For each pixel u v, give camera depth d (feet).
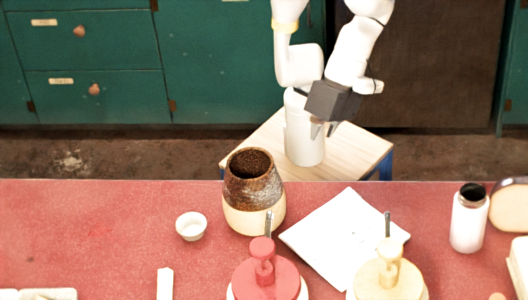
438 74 10.190
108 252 6.014
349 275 5.694
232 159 5.880
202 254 5.957
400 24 9.732
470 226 5.634
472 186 5.643
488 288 5.626
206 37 9.900
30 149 11.138
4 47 10.171
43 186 6.479
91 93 10.453
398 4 9.548
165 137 11.142
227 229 6.096
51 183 6.495
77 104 10.732
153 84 10.434
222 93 10.467
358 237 5.955
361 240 5.934
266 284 4.884
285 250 5.940
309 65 6.629
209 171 10.690
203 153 10.907
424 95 10.425
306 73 6.646
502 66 10.282
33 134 11.327
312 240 5.923
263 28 9.765
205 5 9.595
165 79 10.371
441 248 5.872
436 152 10.686
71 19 9.833
